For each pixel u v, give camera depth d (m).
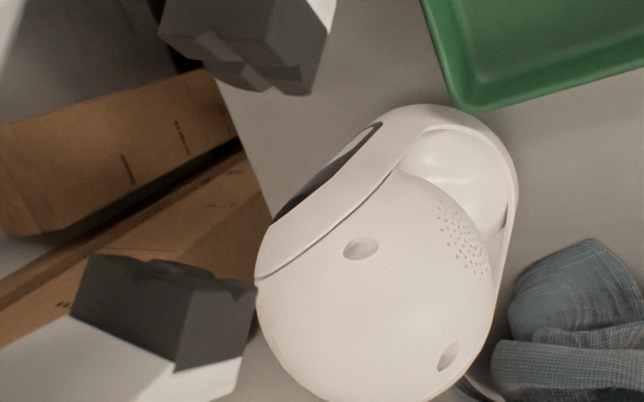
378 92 0.217
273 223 0.138
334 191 0.127
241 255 0.638
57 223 0.604
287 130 0.248
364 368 0.113
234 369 0.061
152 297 0.053
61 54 0.857
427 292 0.112
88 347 0.051
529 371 0.192
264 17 0.055
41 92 0.814
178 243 0.567
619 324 0.213
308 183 0.145
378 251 0.113
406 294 0.110
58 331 0.054
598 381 0.173
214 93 0.888
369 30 0.207
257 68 0.066
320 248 0.117
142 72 1.012
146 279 0.054
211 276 0.070
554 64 0.175
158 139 0.757
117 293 0.055
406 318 0.110
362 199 0.122
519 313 0.214
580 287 0.210
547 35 0.175
